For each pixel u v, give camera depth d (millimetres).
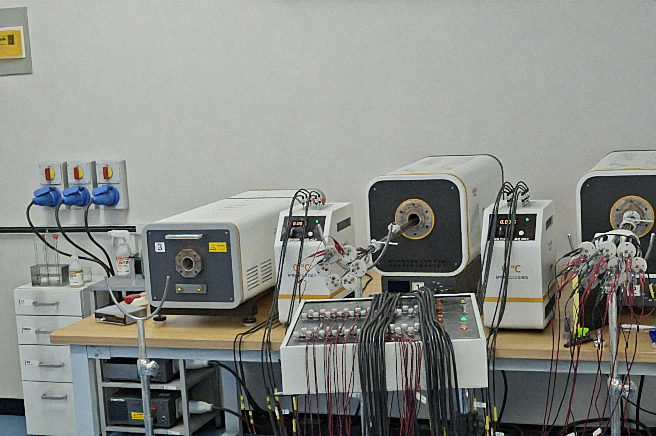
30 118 5394
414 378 2612
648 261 3570
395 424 5012
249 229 3837
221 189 5128
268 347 3607
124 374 3952
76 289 5077
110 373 3970
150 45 5135
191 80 5096
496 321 3526
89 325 3973
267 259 3981
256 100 5010
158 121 5179
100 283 5062
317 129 4938
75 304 5067
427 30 4718
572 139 4594
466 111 4716
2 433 5396
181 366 4935
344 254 3066
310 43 4890
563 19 4535
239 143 5067
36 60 5336
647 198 3536
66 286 5148
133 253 5283
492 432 3361
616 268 2850
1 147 5469
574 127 4584
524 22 4586
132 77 5188
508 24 4608
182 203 5202
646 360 3230
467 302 2993
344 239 3834
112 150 5278
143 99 5187
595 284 2904
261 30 4954
